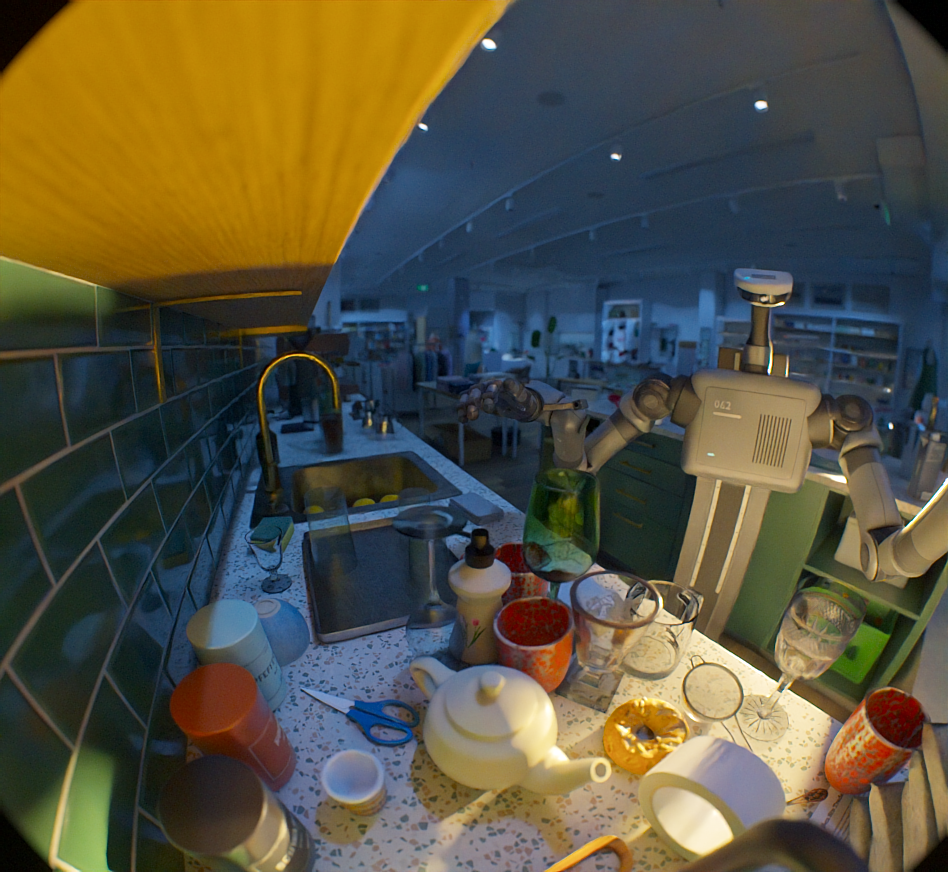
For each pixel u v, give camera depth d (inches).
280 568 22.12
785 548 44.49
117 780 4.38
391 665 15.26
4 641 3.04
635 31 45.25
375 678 14.40
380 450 49.29
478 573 14.49
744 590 50.83
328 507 43.77
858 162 63.24
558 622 14.66
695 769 6.70
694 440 28.84
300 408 71.79
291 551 24.28
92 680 5.48
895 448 95.58
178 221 5.77
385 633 17.35
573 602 12.25
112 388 9.94
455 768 8.57
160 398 14.94
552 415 26.66
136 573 10.00
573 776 7.80
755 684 12.46
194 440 20.40
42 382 5.76
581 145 102.62
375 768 8.62
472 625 14.87
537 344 357.23
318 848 6.64
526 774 8.60
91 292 7.94
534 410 24.26
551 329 368.95
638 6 37.64
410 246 250.06
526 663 12.35
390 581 21.73
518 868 6.58
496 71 65.44
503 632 14.64
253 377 52.73
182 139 3.06
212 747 6.88
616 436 34.41
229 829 4.36
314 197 6.17
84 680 5.16
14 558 4.07
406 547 25.75
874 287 159.51
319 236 8.89
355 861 6.45
